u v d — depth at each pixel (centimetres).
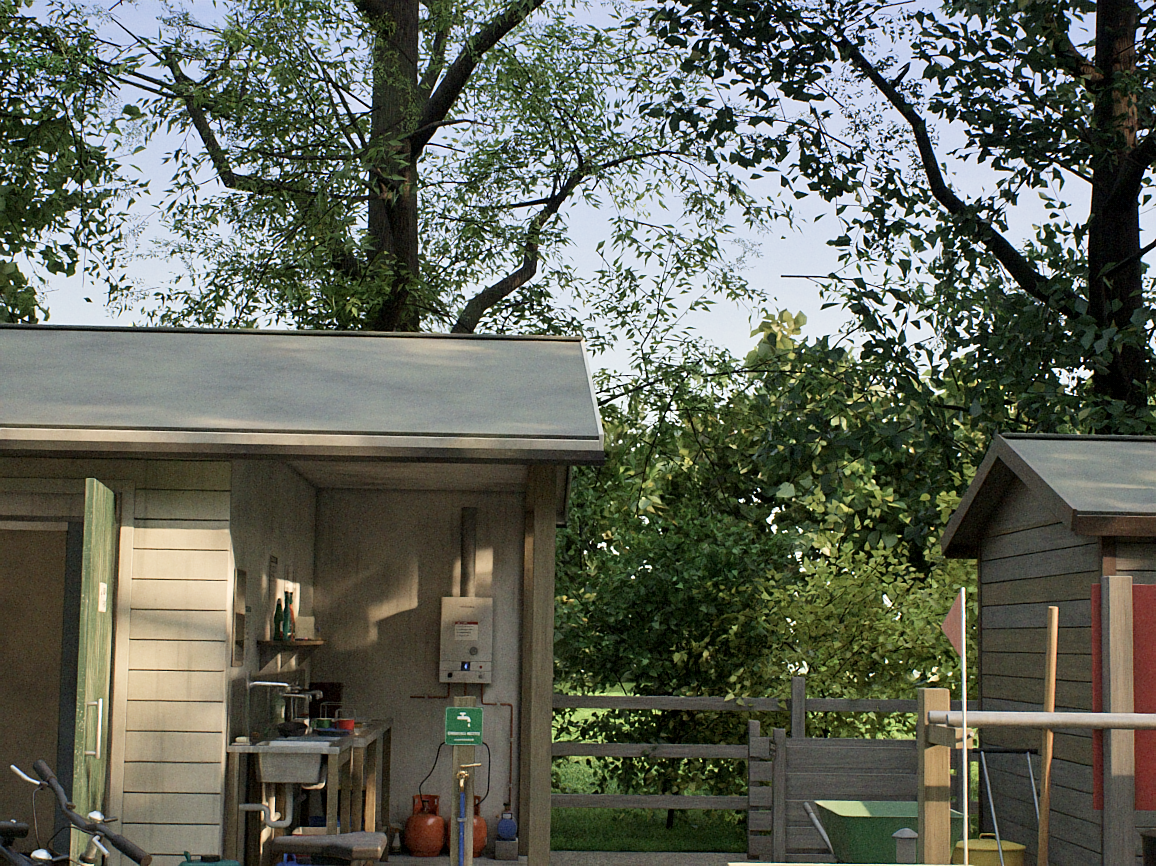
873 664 1362.6
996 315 1967.1
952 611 447.8
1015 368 1686.0
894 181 1748.5
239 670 898.9
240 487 889.8
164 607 852.7
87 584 759.0
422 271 1915.6
